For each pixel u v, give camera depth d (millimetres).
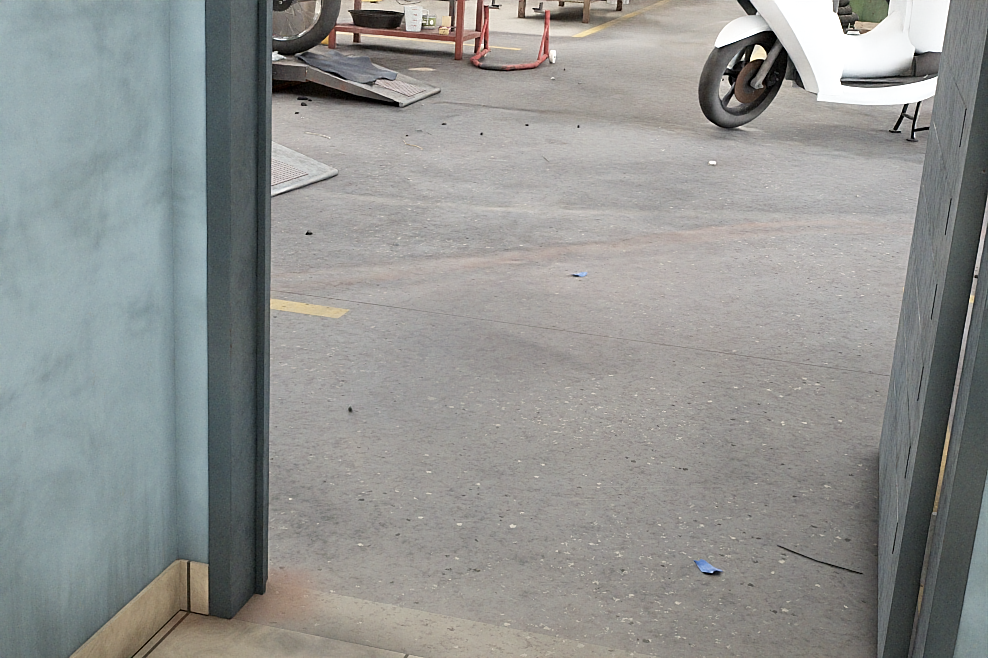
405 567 2123
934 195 2096
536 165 5320
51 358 1555
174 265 1810
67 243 1555
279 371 2934
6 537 1516
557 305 3523
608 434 2696
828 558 2236
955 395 3034
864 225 4630
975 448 1585
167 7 1702
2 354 1461
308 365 2980
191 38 1711
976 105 1607
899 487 1962
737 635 1983
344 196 4602
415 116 6284
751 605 2071
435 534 2237
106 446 1703
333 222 4242
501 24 10856
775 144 6108
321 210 4387
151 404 1803
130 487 1779
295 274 3660
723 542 2269
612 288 3706
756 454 2642
